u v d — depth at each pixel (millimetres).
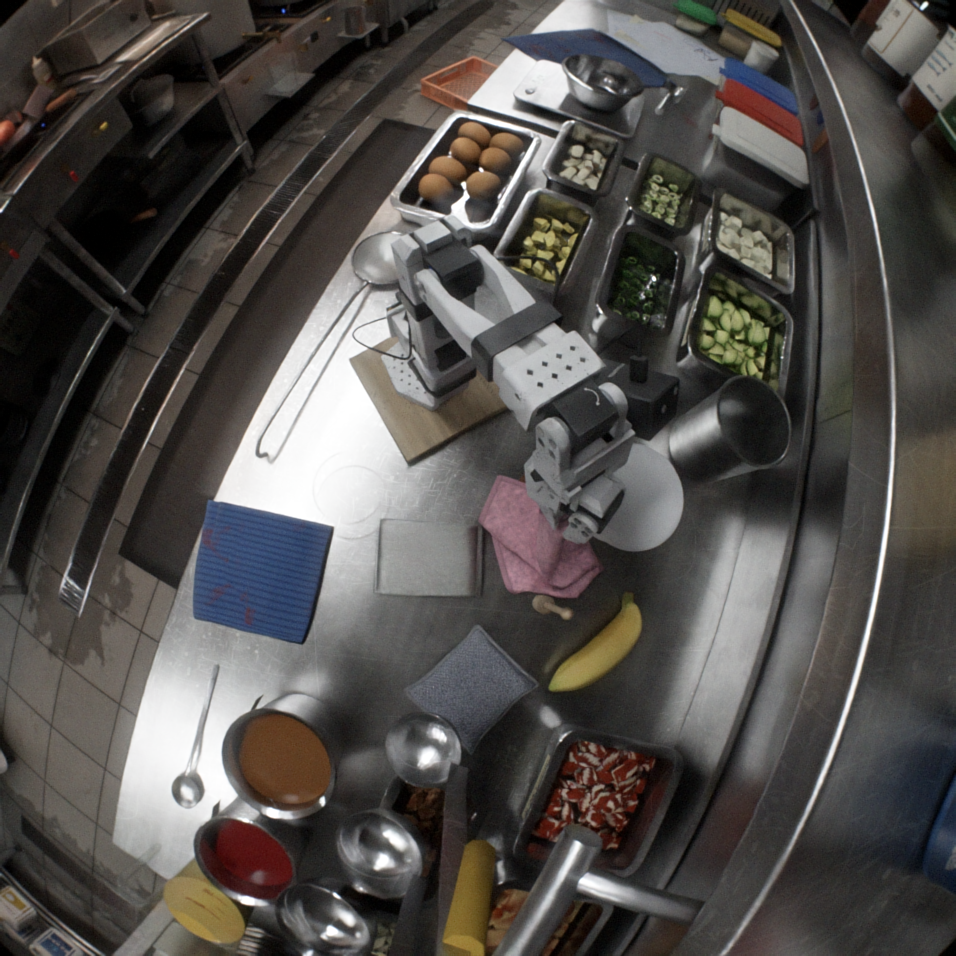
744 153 543
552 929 99
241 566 461
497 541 499
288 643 460
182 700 433
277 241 1490
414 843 315
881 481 96
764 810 88
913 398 99
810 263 532
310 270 1470
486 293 559
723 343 541
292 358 521
